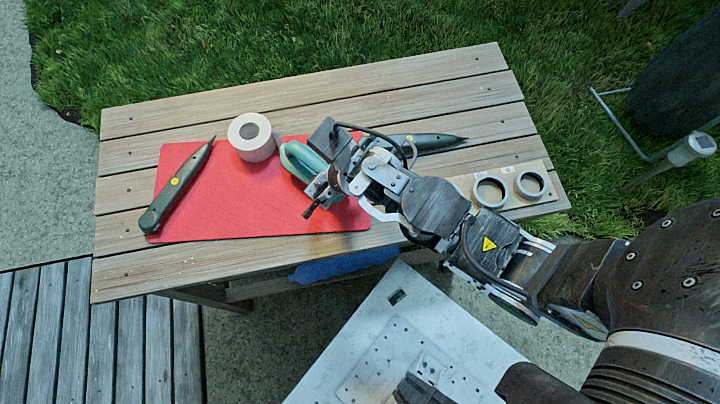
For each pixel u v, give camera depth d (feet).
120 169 2.372
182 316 4.304
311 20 6.017
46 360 4.155
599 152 4.930
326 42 5.841
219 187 2.298
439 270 4.471
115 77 5.546
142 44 5.893
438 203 1.303
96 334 4.246
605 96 5.374
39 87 5.381
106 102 5.491
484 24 5.920
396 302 2.845
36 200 4.905
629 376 0.545
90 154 5.148
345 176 1.619
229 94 2.575
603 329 0.882
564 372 4.039
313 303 4.355
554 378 0.678
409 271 2.932
